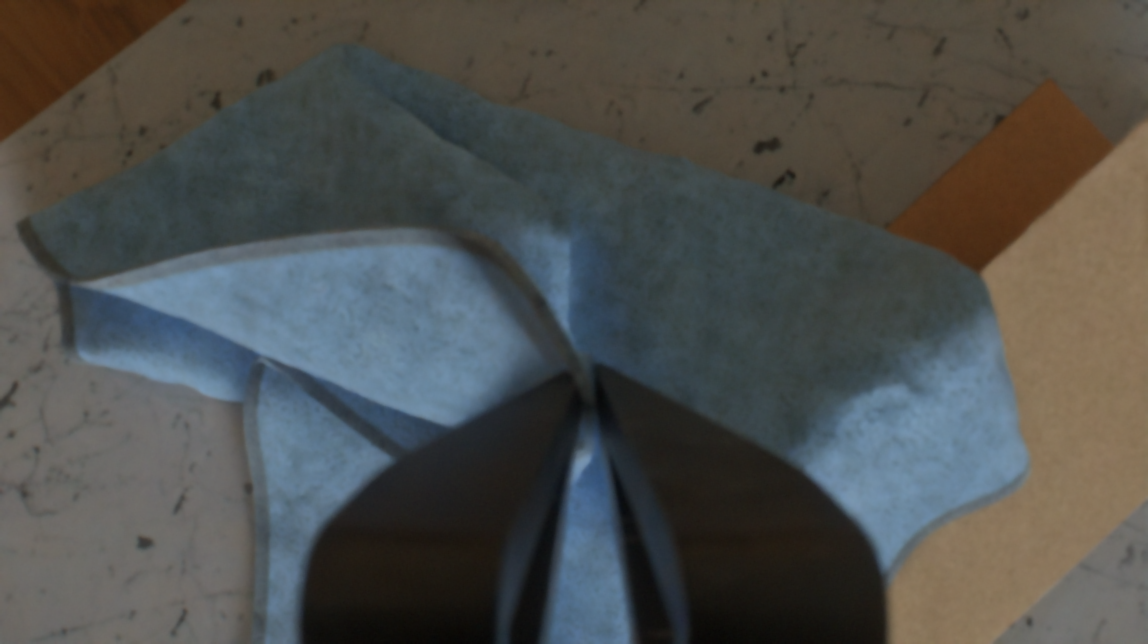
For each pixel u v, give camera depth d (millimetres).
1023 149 210
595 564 202
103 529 210
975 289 154
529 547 87
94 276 179
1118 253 169
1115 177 162
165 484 211
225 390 202
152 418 211
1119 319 176
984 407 157
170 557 210
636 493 96
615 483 123
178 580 210
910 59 212
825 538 72
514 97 212
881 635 69
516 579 79
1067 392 179
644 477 89
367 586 70
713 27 212
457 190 179
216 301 175
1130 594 208
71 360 211
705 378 171
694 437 100
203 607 210
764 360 170
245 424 200
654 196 183
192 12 213
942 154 211
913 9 212
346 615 70
